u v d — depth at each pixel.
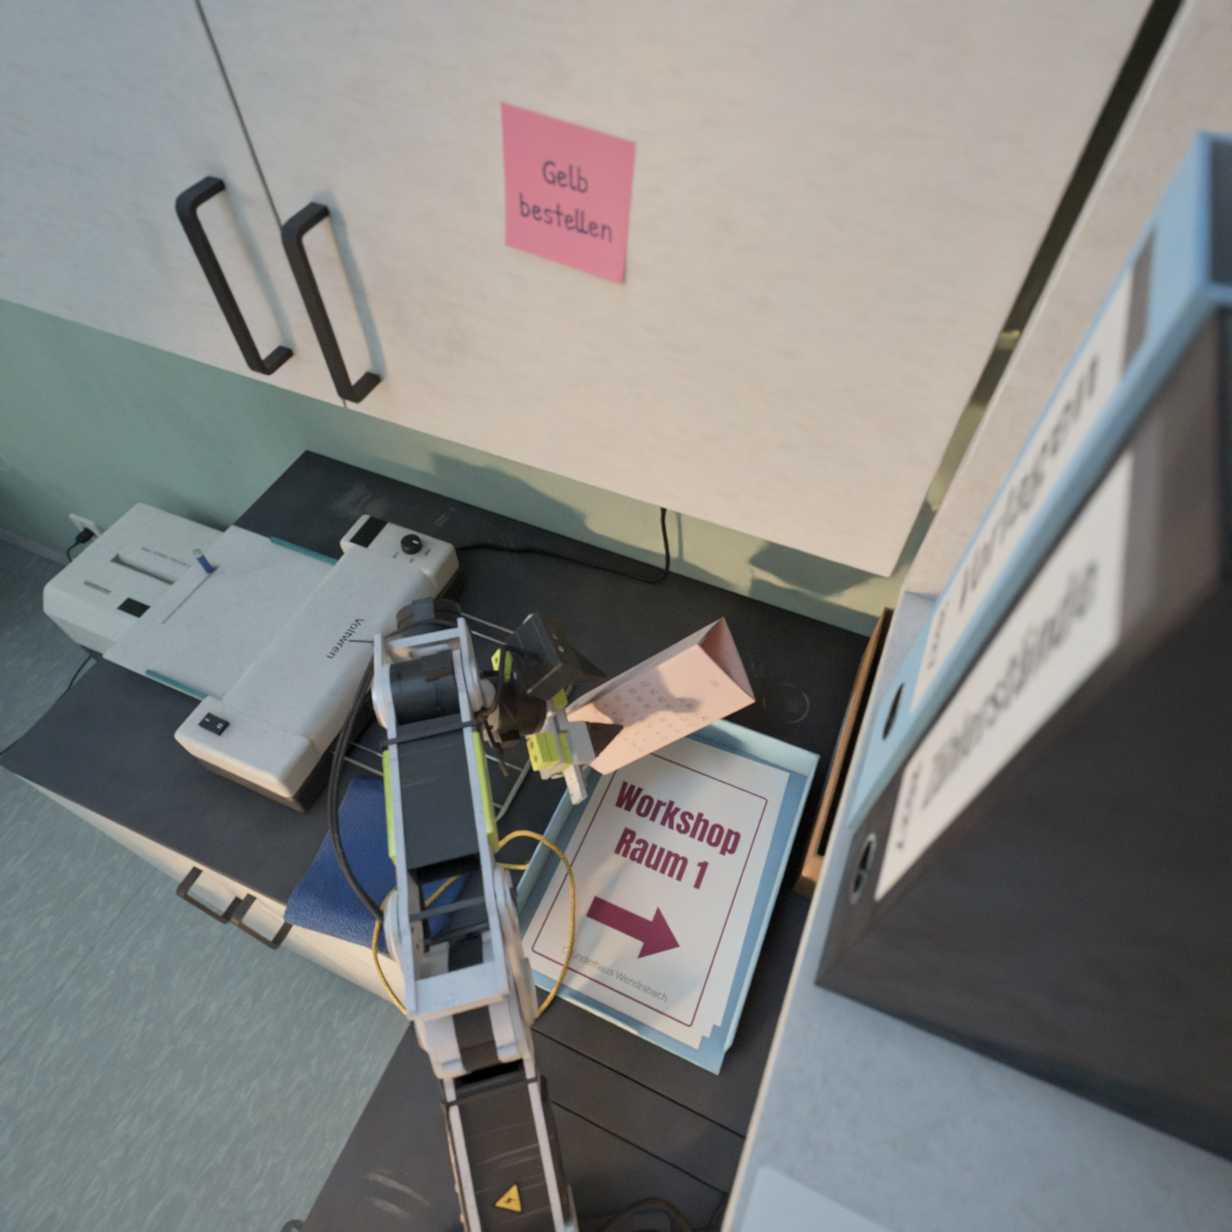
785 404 0.474
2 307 1.369
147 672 0.991
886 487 0.490
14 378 1.554
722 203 0.397
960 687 0.280
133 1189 1.458
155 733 1.003
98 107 0.520
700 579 1.147
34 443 1.754
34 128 0.559
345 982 1.658
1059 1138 0.344
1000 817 0.200
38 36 0.496
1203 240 0.180
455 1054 0.529
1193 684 0.141
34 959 1.689
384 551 1.054
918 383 0.428
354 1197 0.725
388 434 1.190
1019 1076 0.358
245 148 0.495
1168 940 0.215
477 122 0.418
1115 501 0.183
